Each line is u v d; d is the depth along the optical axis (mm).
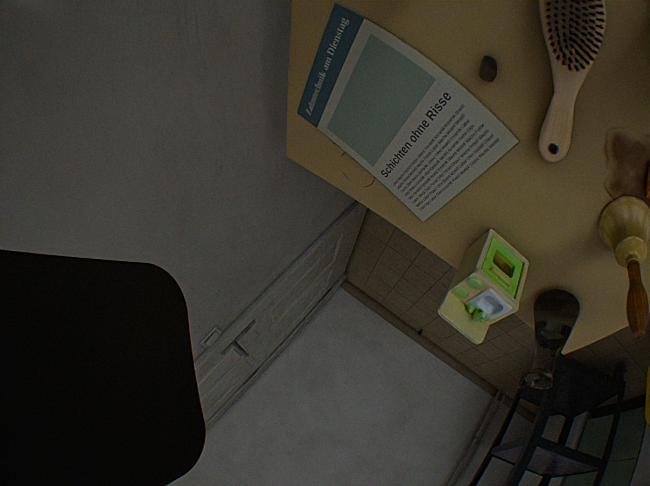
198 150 411
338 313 2265
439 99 283
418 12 223
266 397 1846
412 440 1726
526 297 374
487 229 359
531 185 271
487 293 305
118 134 273
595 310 278
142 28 206
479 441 1693
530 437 834
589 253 251
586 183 213
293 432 1721
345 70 335
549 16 120
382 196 462
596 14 87
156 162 354
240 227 659
